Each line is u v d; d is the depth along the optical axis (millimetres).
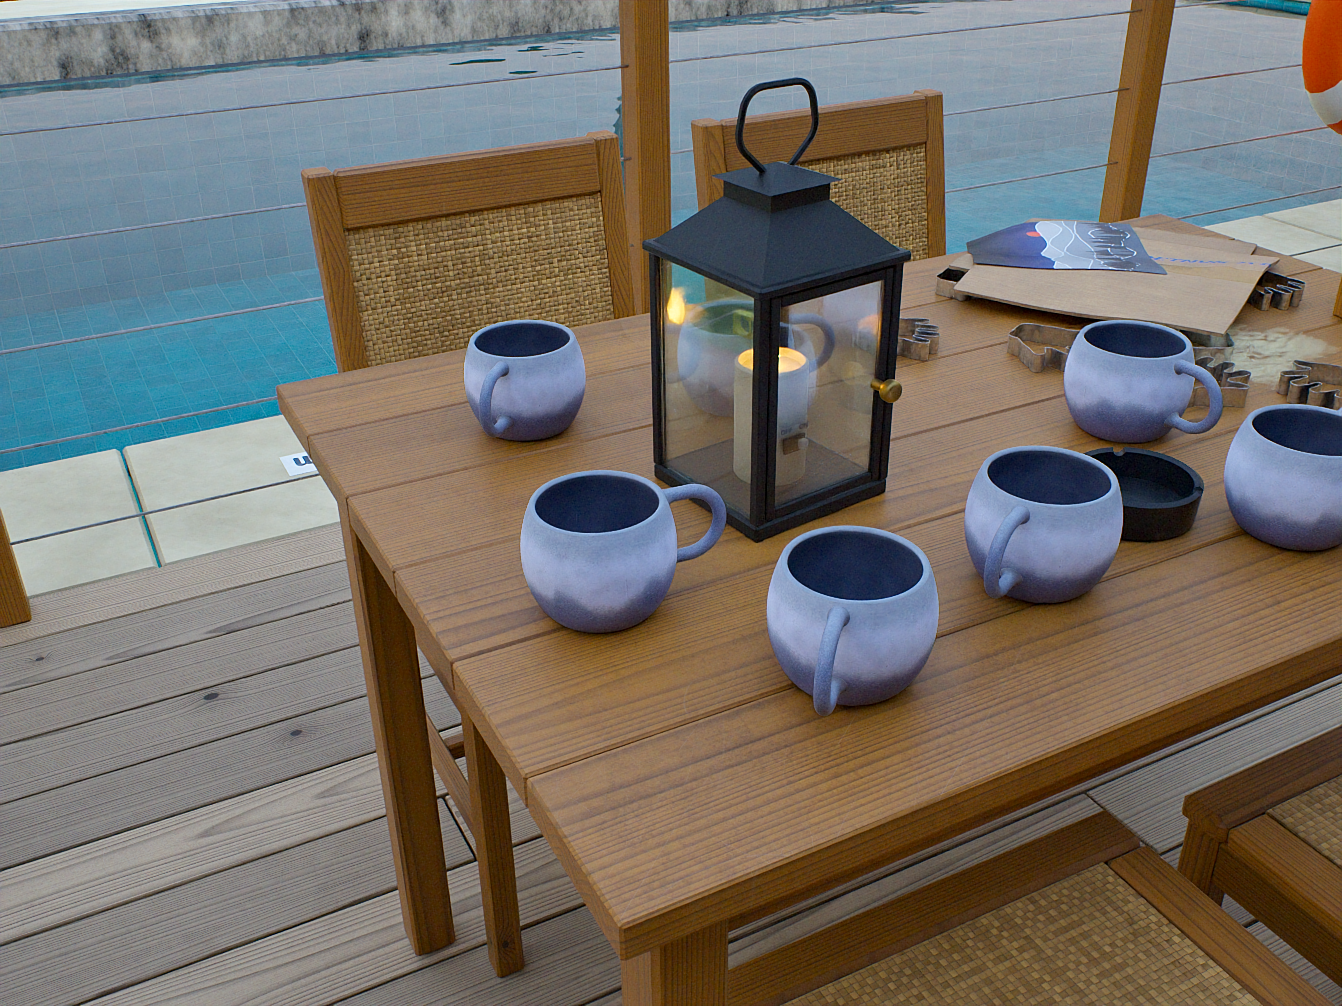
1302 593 937
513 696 841
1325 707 2019
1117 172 3070
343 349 1606
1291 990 994
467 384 1154
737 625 910
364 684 2100
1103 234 1661
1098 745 807
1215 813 1166
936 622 815
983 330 1397
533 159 1650
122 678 2122
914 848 842
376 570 1336
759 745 795
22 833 1807
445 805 1848
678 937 695
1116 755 821
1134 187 3075
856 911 1664
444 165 1600
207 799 1864
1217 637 890
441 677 1464
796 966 1020
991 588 871
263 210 2188
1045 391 1255
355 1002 1548
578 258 1723
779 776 770
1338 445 1018
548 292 1716
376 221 1580
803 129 1812
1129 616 914
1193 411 1211
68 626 2257
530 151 1645
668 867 706
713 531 939
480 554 998
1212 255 1577
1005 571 906
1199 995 995
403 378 1301
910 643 793
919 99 1889
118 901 1694
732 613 923
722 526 938
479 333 1174
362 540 1063
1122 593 940
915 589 789
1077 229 1681
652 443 1165
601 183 1705
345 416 1223
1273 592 939
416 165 1585
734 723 814
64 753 1957
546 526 863
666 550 882
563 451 1153
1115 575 964
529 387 1125
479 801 1439
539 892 1699
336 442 1174
